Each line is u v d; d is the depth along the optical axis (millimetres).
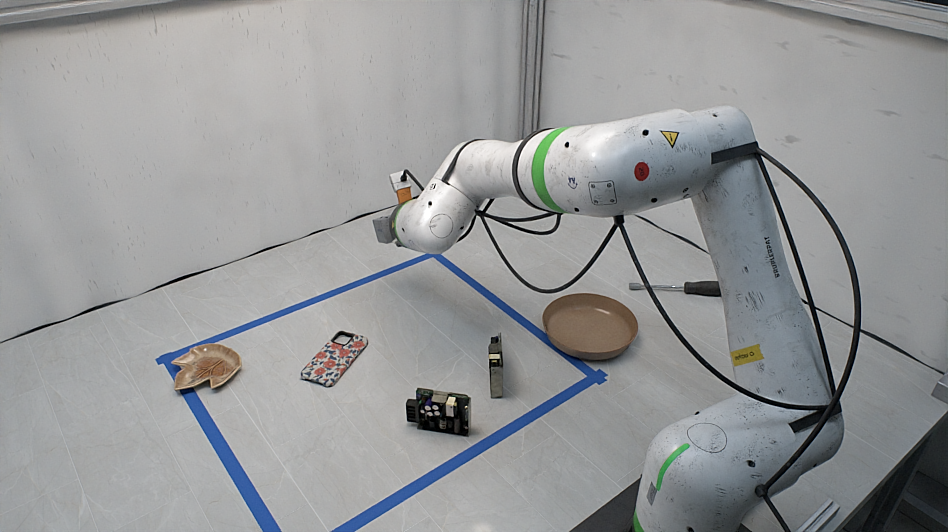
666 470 847
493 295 1575
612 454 1191
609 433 1231
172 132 1458
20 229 1357
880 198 1355
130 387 1317
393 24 1681
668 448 856
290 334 1454
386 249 1735
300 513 1087
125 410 1267
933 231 1303
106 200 1433
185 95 1443
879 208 1363
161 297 1558
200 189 1552
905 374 1367
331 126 1696
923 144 1262
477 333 1462
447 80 1856
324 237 1781
